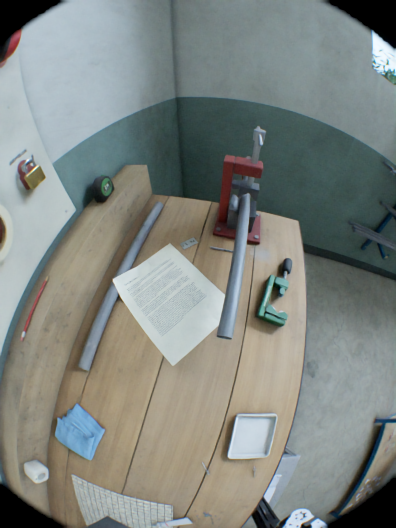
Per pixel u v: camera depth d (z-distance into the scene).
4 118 0.107
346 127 0.582
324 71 0.364
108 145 0.470
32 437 0.153
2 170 0.164
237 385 0.338
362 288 1.340
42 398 0.239
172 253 0.534
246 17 0.224
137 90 0.464
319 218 1.224
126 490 0.158
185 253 0.533
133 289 0.472
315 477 0.422
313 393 0.912
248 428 0.274
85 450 0.206
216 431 0.278
